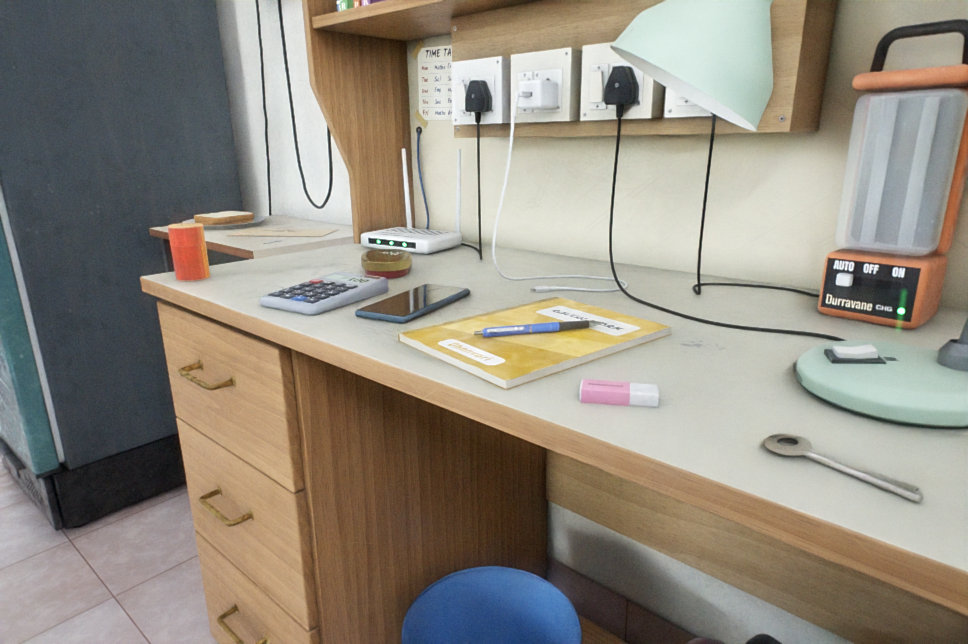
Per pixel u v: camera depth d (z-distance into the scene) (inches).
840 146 31.15
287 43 61.60
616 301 31.50
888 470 15.58
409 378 22.52
